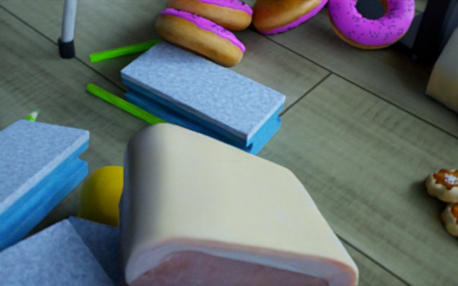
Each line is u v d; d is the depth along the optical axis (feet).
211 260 1.066
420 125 1.962
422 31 2.120
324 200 1.715
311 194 1.730
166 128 1.263
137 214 1.071
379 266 1.558
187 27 1.868
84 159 1.804
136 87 1.893
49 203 1.508
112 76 2.099
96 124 1.918
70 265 1.178
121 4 2.443
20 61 2.146
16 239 1.352
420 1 2.532
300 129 1.930
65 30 2.094
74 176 1.652
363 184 1.765
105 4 2.439
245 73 2.135
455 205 1.664
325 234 1.186
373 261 1.569
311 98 2.045
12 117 1.930
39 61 2.149
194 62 1.935
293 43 2.279
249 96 1.820
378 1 2.440
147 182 1.125
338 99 2.045
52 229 1.225
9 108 1.961
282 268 1.108
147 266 1.045
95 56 2.133
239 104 1.791
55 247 1.198
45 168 1.444
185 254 1.047
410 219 1.675
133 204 1.099
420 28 2.121
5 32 2.274
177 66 1.918
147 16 2.384
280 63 2.184
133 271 1.046
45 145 1.572
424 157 1.854
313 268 1.123
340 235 1.627
